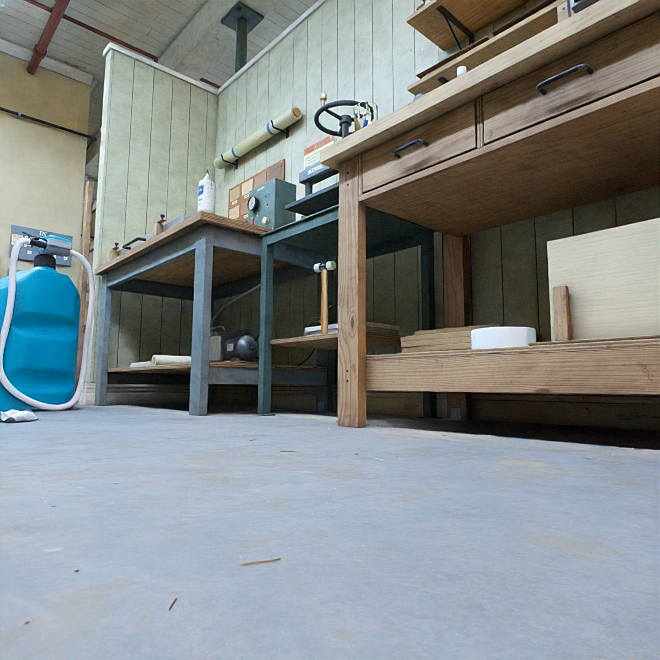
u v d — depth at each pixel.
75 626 0.246
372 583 0.303
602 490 0.587
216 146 3.775
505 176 1.361
